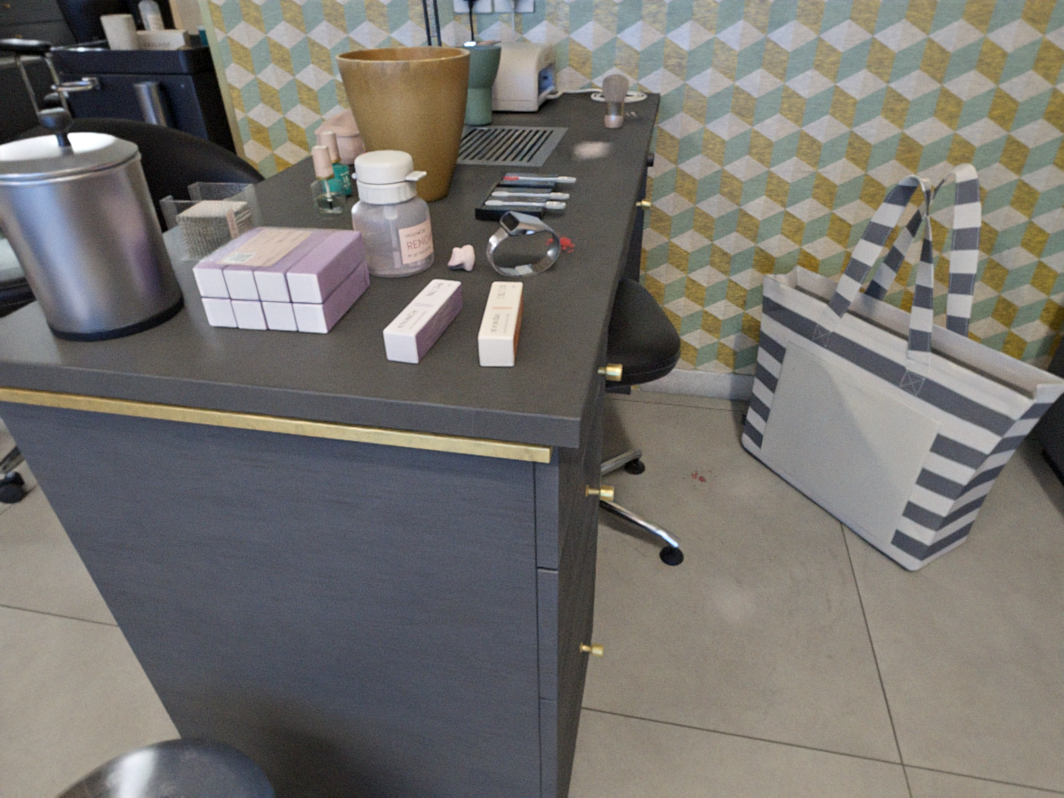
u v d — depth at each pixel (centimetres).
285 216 77.0
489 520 50.8
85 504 59.8
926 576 128.1
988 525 139.1
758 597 124.5
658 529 130.4
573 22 138.8
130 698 109.4
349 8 145.8
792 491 148.8
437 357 49.3
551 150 100.6
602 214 75.8
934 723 103.8
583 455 64.0
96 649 117.4
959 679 109.9
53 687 111.3
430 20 143.9
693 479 152.7
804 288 146.0
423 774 75.1
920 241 149.0
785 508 144.3
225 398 47.5
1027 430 112.7
